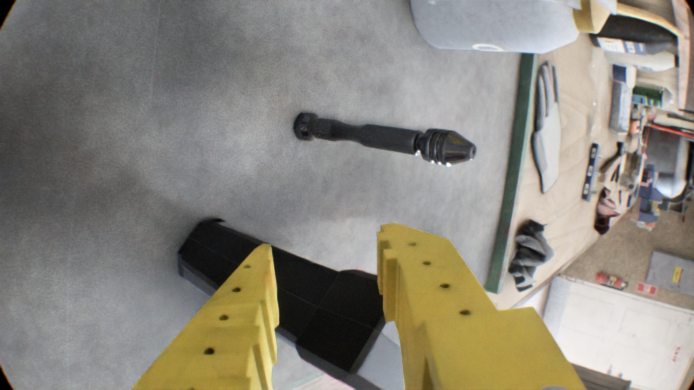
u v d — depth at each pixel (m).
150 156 0.182
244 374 0.066
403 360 0.093
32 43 0.130
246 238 0.187
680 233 3.802
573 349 4.656
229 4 0.193
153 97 0.177
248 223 0.230
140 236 0.185
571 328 4.676
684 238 3.770
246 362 0.069
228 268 0.181
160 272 0.196
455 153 0.182
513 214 0.488
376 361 0.129
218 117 0.204
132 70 0.166
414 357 0.073
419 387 0.067
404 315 0.091
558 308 4.776
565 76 0.726
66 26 0.140
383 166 0.309
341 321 0.140
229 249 0.187
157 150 0.184
